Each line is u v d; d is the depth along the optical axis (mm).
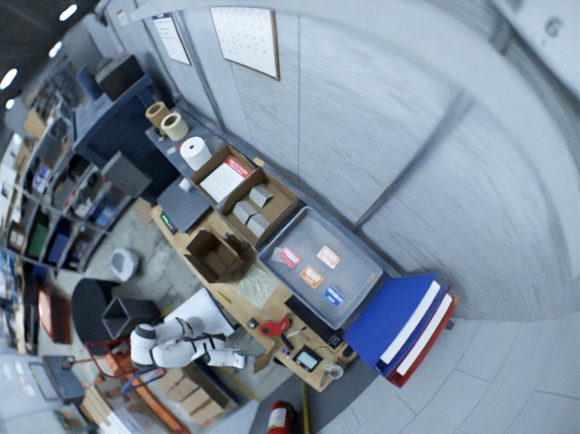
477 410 211
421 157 296
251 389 1758
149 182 1327
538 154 71
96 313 1558
